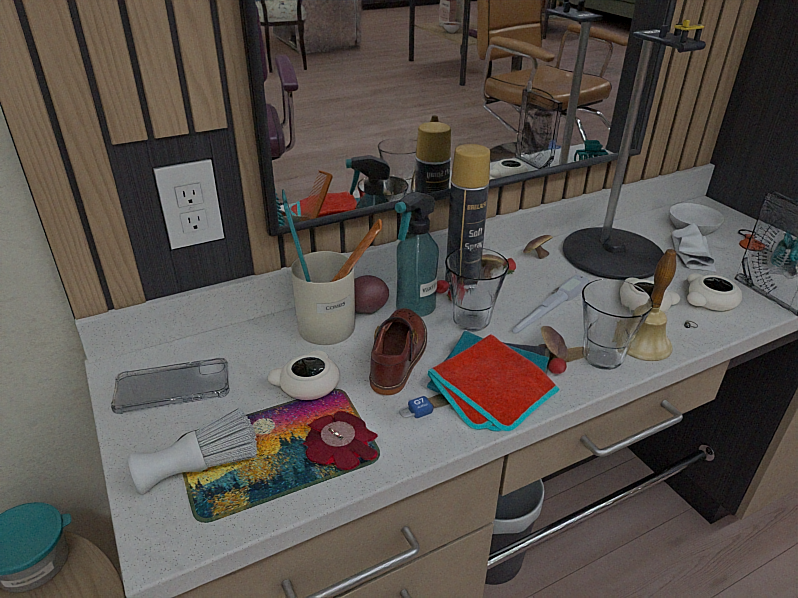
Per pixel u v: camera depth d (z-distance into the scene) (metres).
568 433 0.879
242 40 0.774
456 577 0.940
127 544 0.652
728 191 1.323
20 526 0.886
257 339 0.938
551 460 0.895
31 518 0.897
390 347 0.906
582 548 1.557
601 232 1.199
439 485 0.793
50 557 0.885
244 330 0.956
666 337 0.918
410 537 0.791
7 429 0.919
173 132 0.791
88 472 1.025
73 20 0.688
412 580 0.883
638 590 1.468
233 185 0.870
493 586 1.472
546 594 1.457
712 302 0.996
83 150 0.753
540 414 0.815
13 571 0.833
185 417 0.804
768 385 1.358
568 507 1.657
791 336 1.114
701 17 1.118
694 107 1.233
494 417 0.792
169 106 0.773
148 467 0.687
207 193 0.856
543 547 1.559
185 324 0.928
